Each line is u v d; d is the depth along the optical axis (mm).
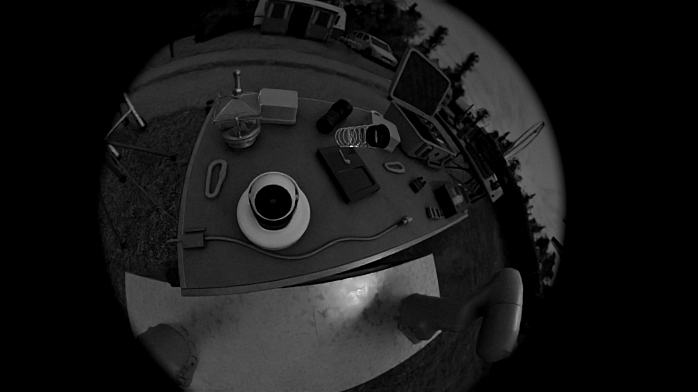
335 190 288
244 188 228
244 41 2394
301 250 221
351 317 365
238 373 188
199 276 149
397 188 358
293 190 167
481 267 1421
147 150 445
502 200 2336
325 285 385
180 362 104
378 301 410
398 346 352
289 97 300
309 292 363
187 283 136
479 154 478
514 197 1997
